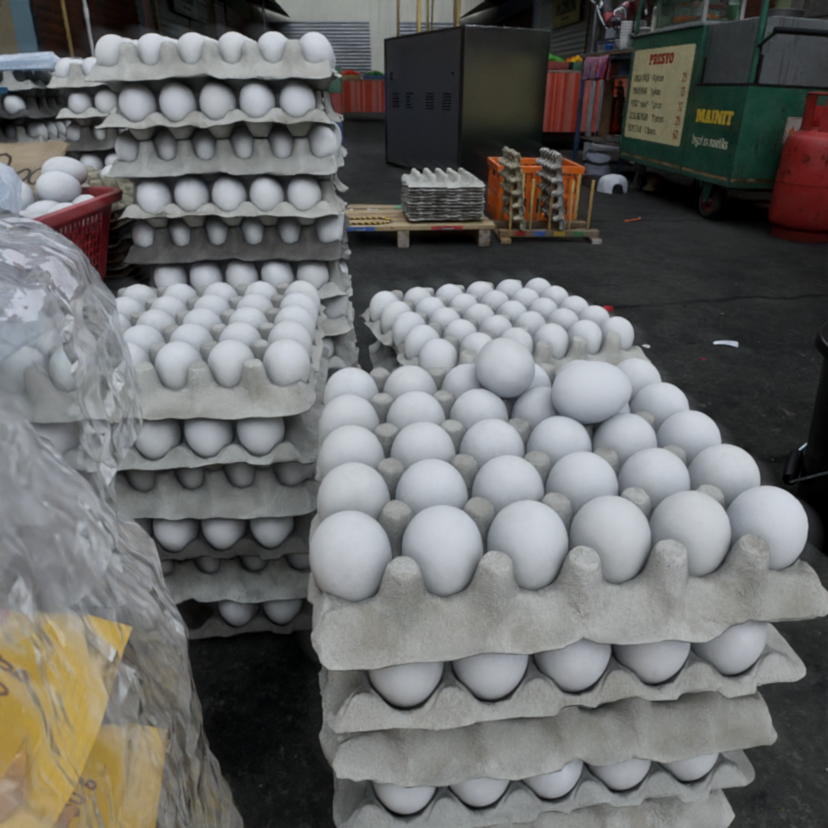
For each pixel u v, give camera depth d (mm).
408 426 418
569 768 381
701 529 331
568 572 321
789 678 351
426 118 4137
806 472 822
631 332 755
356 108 11546
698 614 330
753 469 380
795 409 1170
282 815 507
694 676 346
